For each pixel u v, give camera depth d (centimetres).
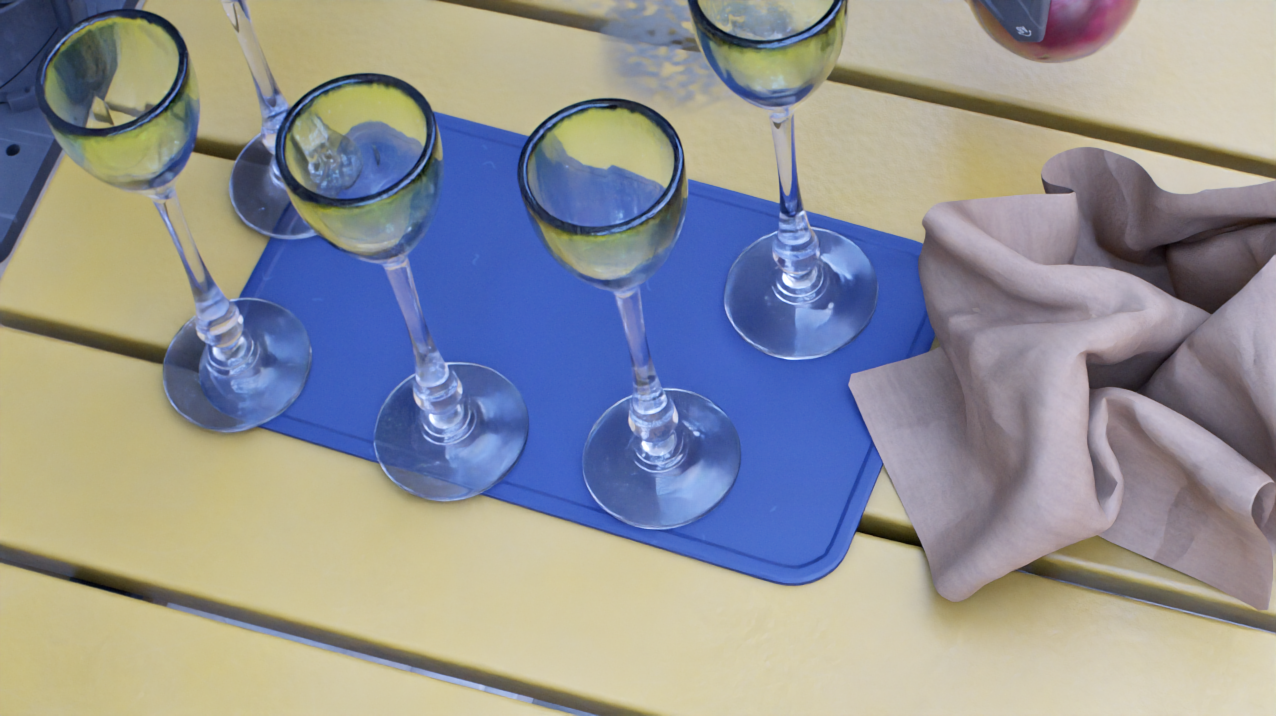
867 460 93.3
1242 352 86.3
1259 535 87.3
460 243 97.4
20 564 103.0
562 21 102.9
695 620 91.0
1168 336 88.8
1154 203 90.6
